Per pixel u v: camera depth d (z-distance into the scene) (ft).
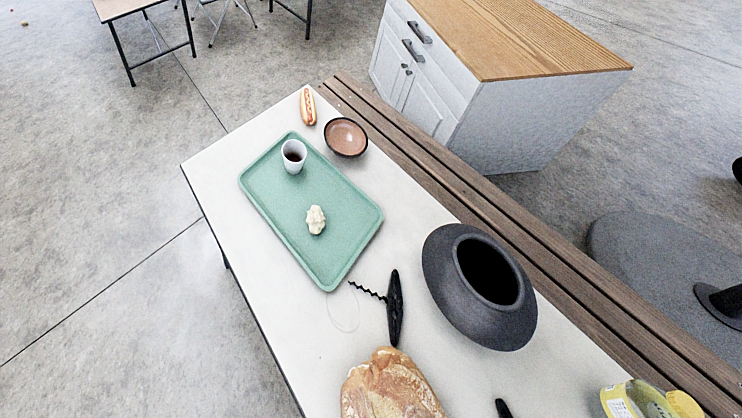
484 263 2.473
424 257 2.367
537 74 3.868
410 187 3.105
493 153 4.893
